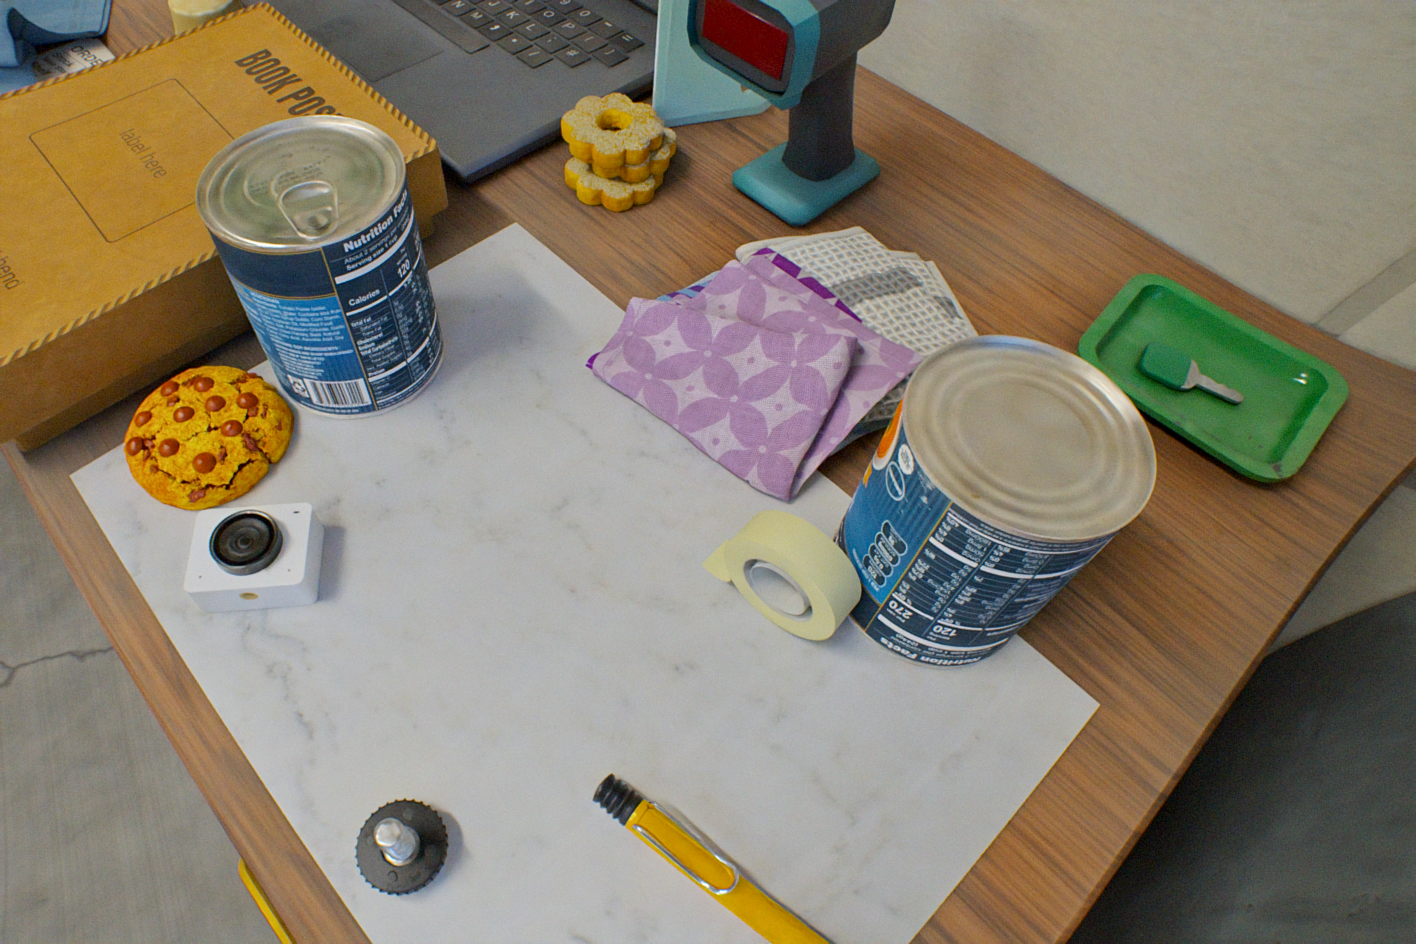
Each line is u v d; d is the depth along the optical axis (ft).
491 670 1.177
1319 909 1.195
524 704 1.152
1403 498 1.723
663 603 1.238
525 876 1.035
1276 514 1.355
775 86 1.338
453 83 1.856
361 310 1.226
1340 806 1.331
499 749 1.118
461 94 1.834
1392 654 1.600
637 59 1.924
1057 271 1.653
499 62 1.905
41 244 1.352
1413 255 1.506
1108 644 1.224
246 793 1.082
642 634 1.211
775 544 1.096
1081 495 0.928
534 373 1.472
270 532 1.185
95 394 1.381
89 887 3.189
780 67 1.305
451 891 1.023
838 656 1.201
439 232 1.667
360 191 1.178
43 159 1.472
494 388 1.451
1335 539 1.332
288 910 1.008
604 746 1.124
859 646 1.210
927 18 1.901
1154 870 1.644
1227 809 1.590
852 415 1.322
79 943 3.091
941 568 1.002
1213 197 1.653
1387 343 1.589
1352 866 1.216
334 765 1.101
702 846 1.020
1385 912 1.127
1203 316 1.552
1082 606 1.257
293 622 1.208
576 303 1.566
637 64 1.913
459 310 1.549
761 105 1.886
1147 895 1.584
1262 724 1.769
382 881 0.992
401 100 1.817
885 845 1.064
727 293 1.494
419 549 1.277
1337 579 1.908
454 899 1.018
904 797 1.097
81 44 2.002
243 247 1.109
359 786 1.088
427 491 1.334
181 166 1.465
